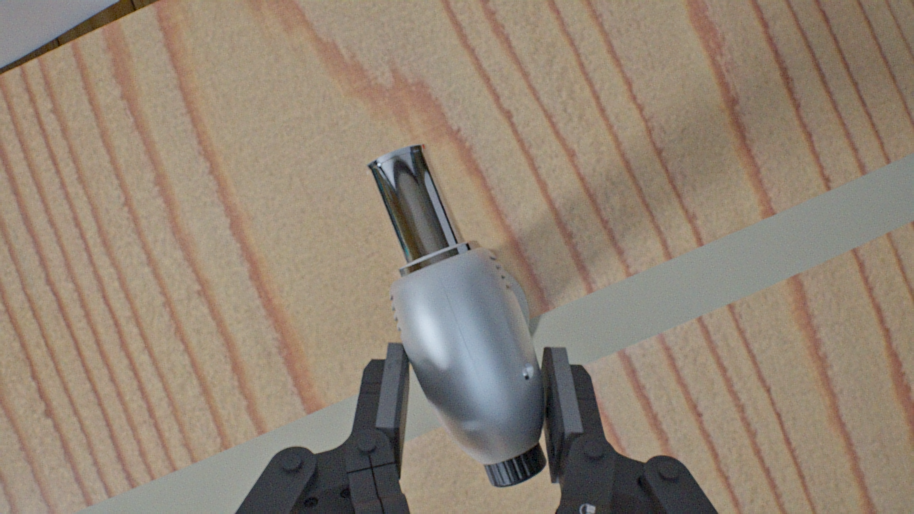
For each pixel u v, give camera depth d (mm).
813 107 344
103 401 347
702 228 343
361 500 154
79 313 349
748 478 338
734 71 346
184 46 353
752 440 339
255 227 349
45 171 353
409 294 187
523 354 189
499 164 347
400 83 350
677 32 347
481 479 341
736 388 340
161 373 347
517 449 189
